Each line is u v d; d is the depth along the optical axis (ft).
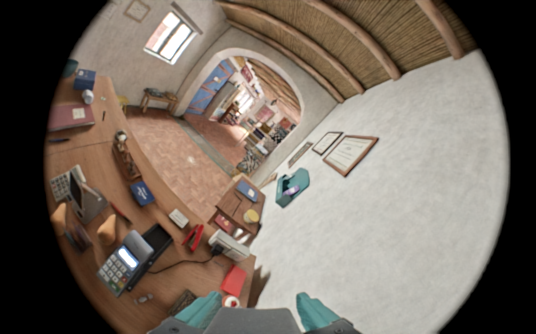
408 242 0.508
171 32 3.018
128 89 3.103
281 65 6.594
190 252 1.116
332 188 2.063
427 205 0.524
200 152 7.731
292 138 7.881
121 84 2.447
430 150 0.705
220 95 12.635
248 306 1.070
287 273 1.299
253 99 22.567
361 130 2.496
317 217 1.823
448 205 0.324
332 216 1.572
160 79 4.903
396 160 1.161
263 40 5.883
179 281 0.704
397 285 0.332
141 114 4.573
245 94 19.900
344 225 1.279
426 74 0.977
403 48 1.228
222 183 7.277
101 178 0.543
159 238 0.901
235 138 16.256
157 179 1.450
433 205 0.466
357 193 1.474
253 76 15.538
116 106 1.101
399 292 0.276
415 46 0.881
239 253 1.417
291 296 0.922
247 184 4.628
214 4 2.952
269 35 4.985
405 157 1.038
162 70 4.519
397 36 1.084
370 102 2.958
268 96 23.037
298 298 0.238
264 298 1.095
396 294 0.282
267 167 8.485
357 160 1.868
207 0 2.407
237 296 0.973
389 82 2.468
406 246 0.501
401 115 1.436
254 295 1.239
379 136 1.768
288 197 2.986
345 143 2.729
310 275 1.043
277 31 4.290
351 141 2.531
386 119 1.815
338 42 2.885
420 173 0.743
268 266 1.687
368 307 0.353
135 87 3.504
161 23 2.004
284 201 3.022
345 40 2.567
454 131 0.408
